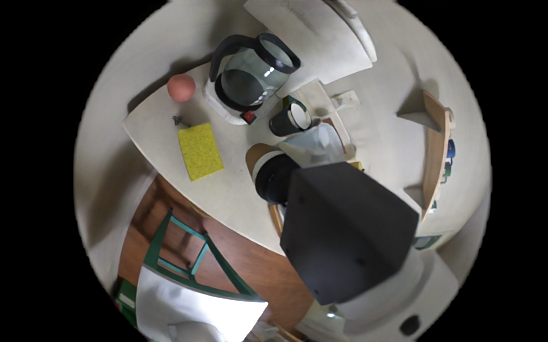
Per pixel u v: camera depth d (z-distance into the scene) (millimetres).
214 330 143
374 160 629
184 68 213
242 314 232
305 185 75
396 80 266
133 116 119
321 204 65
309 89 476
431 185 343
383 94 349
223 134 272
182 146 186
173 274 176
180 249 769
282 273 1490
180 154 206
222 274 978
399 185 640
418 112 286
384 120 433
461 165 200
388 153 542
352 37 65
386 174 647
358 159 688
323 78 136
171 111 185
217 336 125
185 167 213
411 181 557
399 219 50
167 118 180
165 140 182
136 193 477
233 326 198
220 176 264
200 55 214
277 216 317
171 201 786
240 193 294
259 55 142
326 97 472
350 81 387
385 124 444
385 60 230
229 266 503
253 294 326
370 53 83
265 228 332
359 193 69
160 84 180
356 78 363
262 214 330
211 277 896
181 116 201
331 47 87
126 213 392
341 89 437
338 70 117
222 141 270
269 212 346
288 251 112
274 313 1299
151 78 129
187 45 134
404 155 485
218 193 258
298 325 1560
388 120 420
